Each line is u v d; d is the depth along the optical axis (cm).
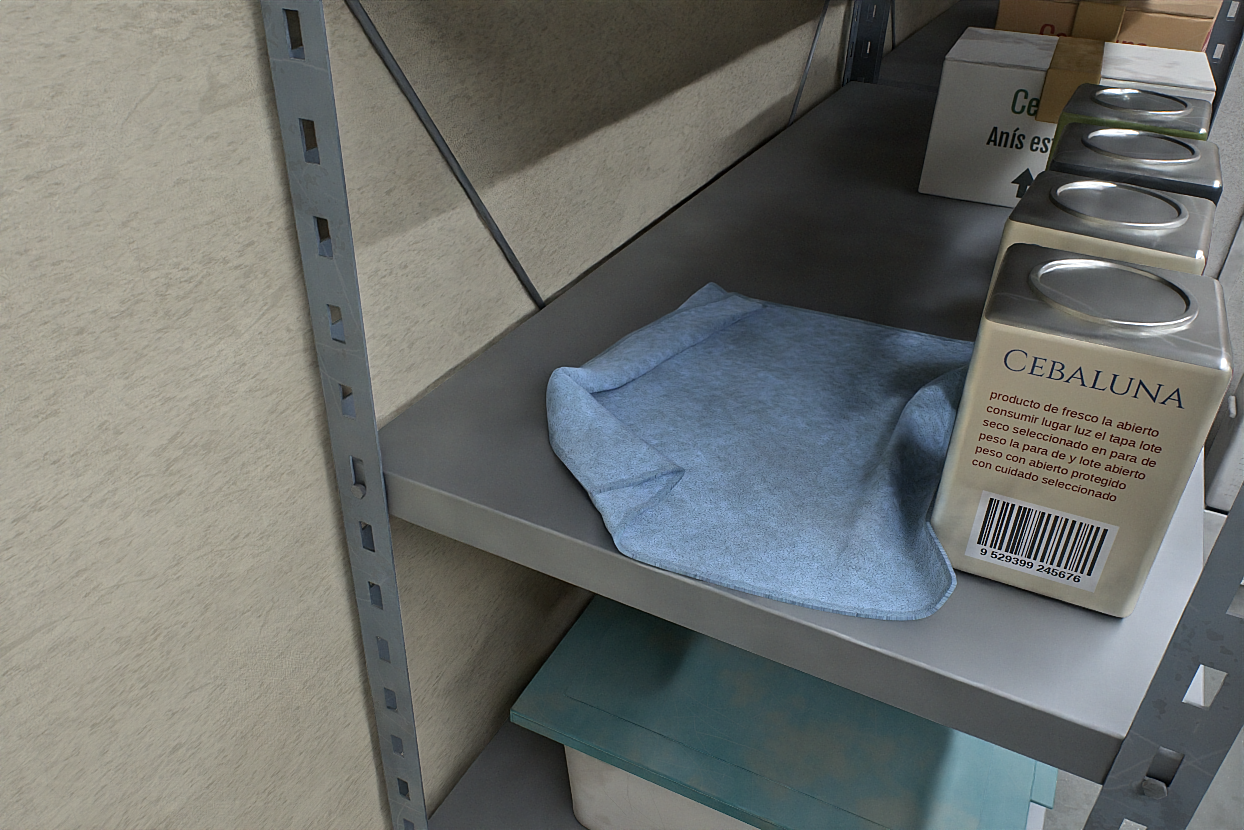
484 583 84.0
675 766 70.0
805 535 53.5
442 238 64.8
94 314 42.9
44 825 48.1
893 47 168.2
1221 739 40.2
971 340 74.4
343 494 60.1
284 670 62.0
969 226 94.7
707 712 74.0
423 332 65.8
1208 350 41.8
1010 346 44.3
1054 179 60.6
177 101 43.8
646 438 61.1
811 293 80.6
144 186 43.4
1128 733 42.1
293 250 52.8
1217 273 252.5
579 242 82.8
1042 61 93.9
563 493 56.4
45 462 42.7
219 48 45.0
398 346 63.7
